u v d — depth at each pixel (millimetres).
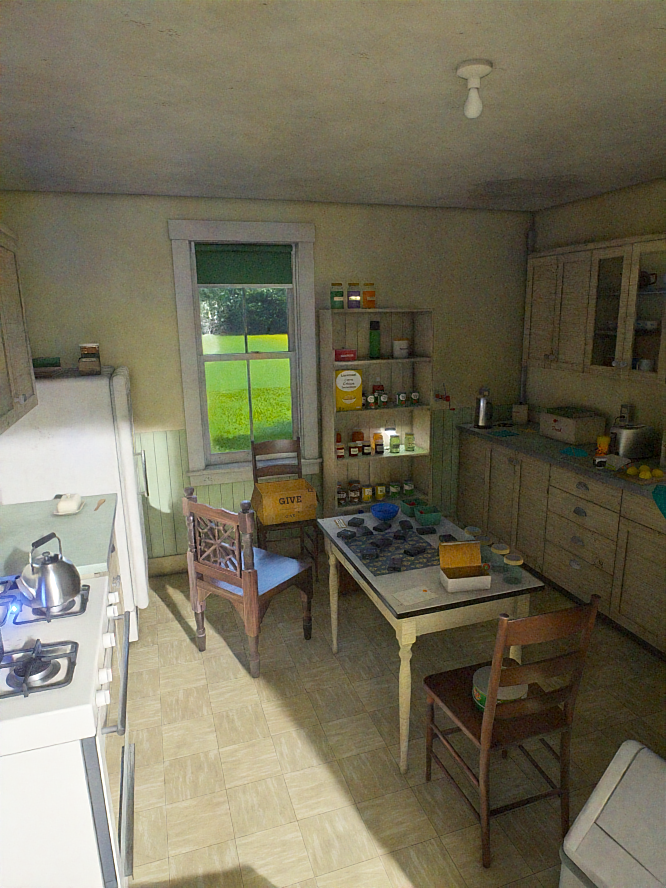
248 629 2799
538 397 4507
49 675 1496
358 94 1955
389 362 4230
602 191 3630
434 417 4463
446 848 1925
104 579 2055
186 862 1891
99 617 1793
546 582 3793
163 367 3745
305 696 2723
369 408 3993
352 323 4075
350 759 2328
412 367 4298
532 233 4358
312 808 2096
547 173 3134
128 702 2699
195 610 3037
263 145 2527
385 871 1848
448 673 2156
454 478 4644
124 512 3019
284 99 1988
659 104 2082
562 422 3847
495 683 1699
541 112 2160
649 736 2410
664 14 1436
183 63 1682
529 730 1851
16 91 1850
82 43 1539
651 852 1115
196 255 3686
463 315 4350
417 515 2848
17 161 2672
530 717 1911
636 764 1221
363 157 2756
